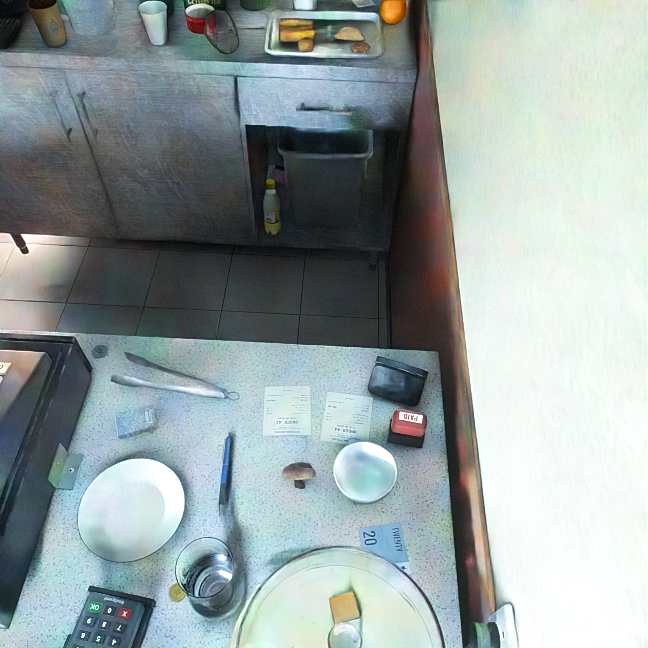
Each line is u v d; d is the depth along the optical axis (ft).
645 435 1.314
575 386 1.699
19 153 6.403
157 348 3.555
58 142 6.260
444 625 2.686
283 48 5.585
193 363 3.496
